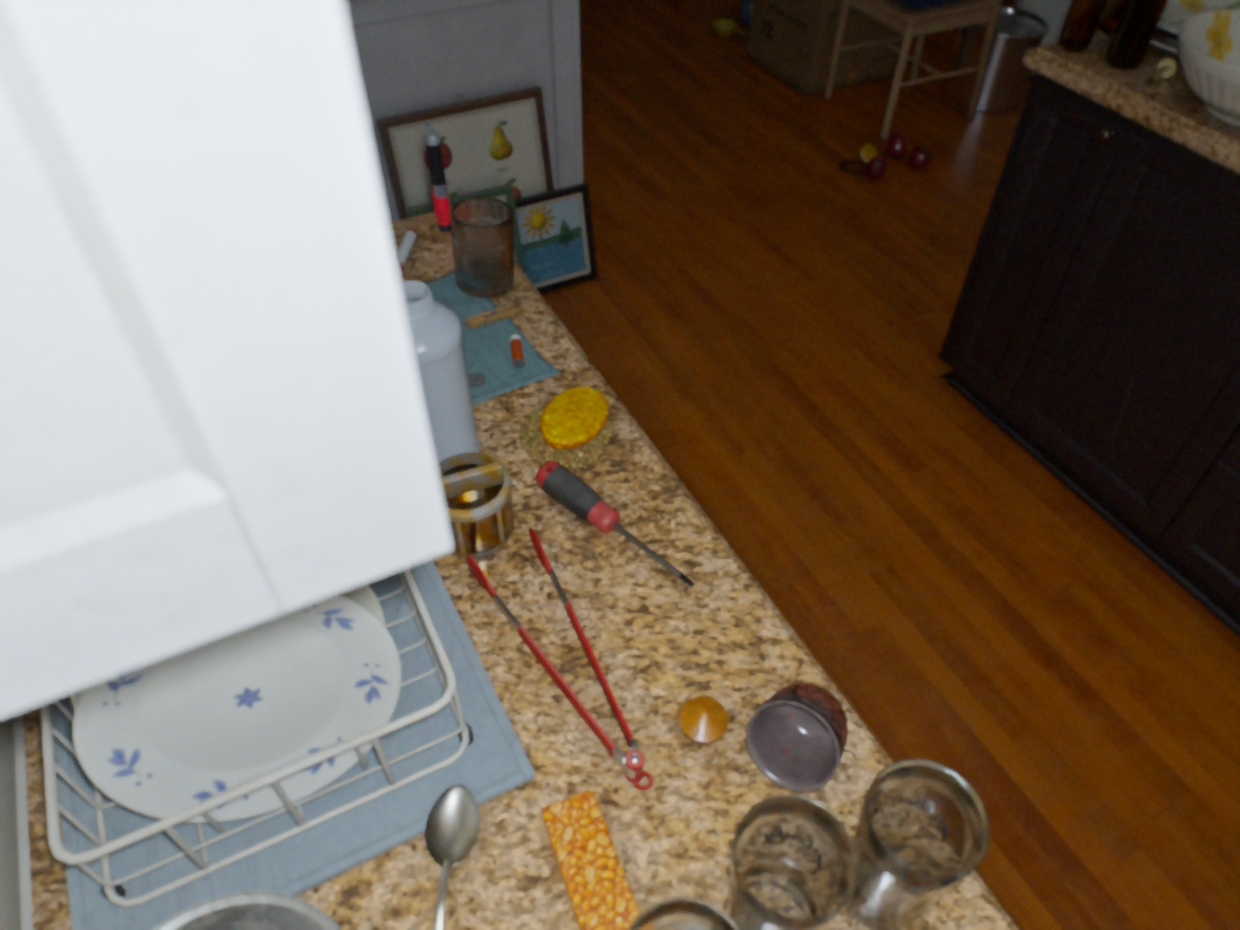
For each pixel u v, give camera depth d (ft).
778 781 2.284
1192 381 5.677
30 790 2.315
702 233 9.752
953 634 6.172
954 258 9.444
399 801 2.282
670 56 13.135
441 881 2.108
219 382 0.714
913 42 13.581
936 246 9.604
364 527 0.898
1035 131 6.102
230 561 0.845
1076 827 5.242
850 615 6.277
